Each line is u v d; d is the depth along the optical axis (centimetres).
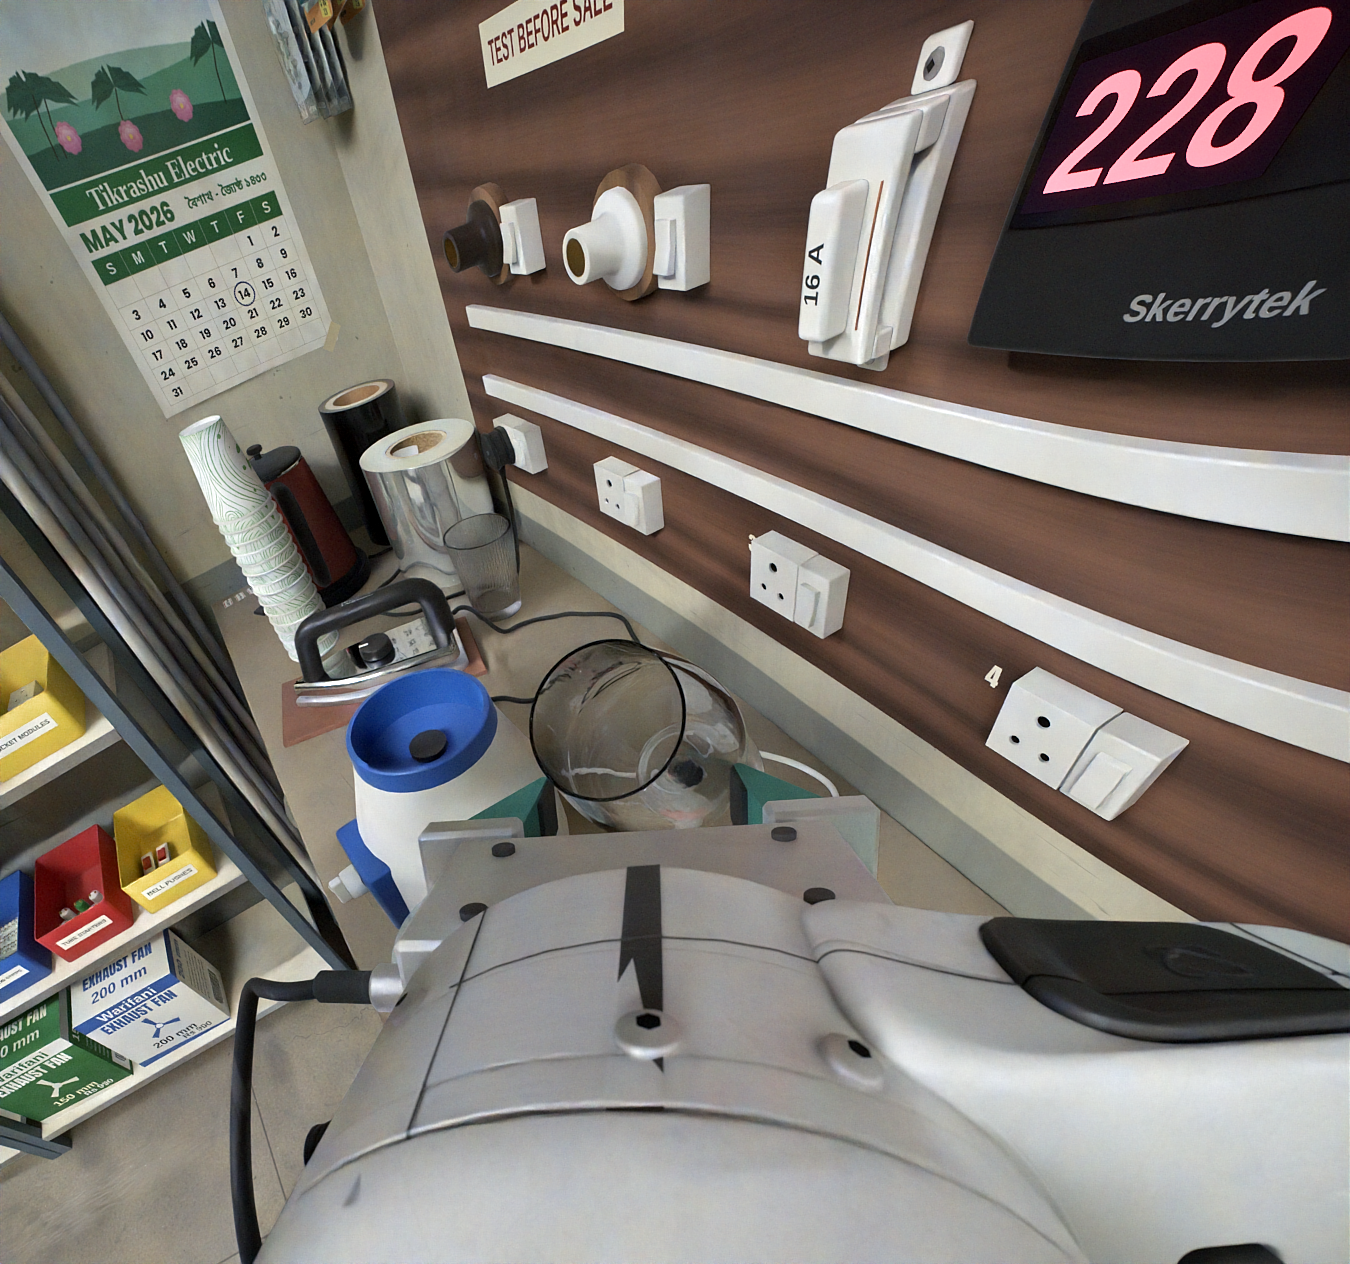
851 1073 5.2
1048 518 31.2
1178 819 32.9
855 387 35.7
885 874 53.9
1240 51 19.4
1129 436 26.8
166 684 108.7
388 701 55.7
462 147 56.8
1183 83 20.2
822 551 46.3
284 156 81.9
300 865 166.9
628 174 40.9
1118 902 40.4
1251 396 23.9
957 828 50.6
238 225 83.9
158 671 106.6
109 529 96.3
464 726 54.7
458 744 53.6
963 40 25.7
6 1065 124.7
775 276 37.2
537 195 51.5
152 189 78.2
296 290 91.5
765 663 63.5
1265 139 19.5
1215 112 19.9
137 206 78.5
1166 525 27.4
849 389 36.0
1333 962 6.9
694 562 61.7
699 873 8.7
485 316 67.6
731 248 38.7
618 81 39.7
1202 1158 5.9
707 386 47.2
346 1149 5.9
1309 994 6.4
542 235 53.7
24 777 89.8
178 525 105.1
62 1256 131.2
